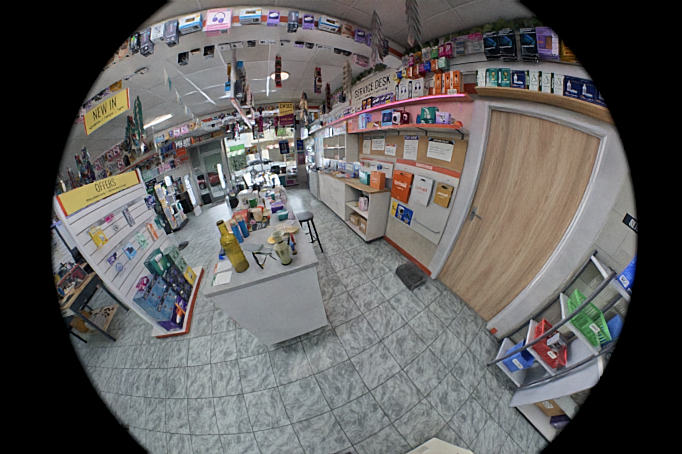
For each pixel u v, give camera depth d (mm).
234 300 590
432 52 562
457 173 1075
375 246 2317
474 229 1139
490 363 638
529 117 337
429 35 454
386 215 2218
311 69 1348
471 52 349
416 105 1143
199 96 1050
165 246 1082
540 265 545
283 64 1089
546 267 475
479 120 691
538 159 417
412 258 1974
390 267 1918
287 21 324
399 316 1311
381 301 1478
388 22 418
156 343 553
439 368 804
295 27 367
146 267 647
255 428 371
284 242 644
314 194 4231
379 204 2027
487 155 808
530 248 632
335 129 2557
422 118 1036
